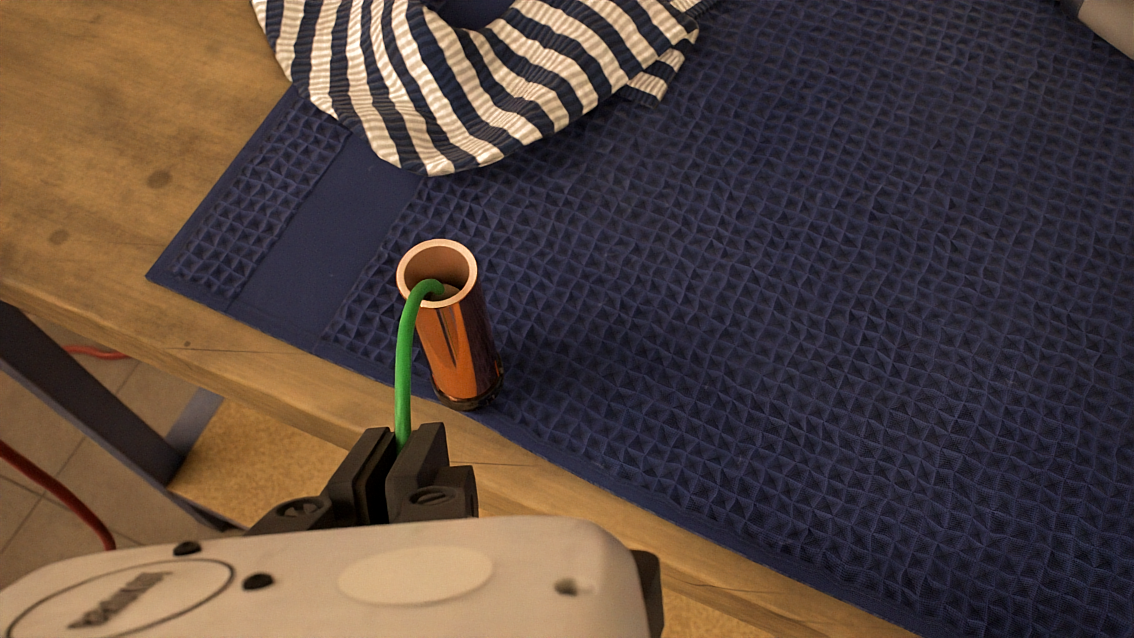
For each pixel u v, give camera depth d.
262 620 0.115
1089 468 0.332
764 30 0.437
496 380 0.345
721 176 0.399
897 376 0.352
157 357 0.390
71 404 0.877
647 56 0.416
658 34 0.419
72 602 0.130
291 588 0.125
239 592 0.125
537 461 0.345
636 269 0.379
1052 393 0.346
